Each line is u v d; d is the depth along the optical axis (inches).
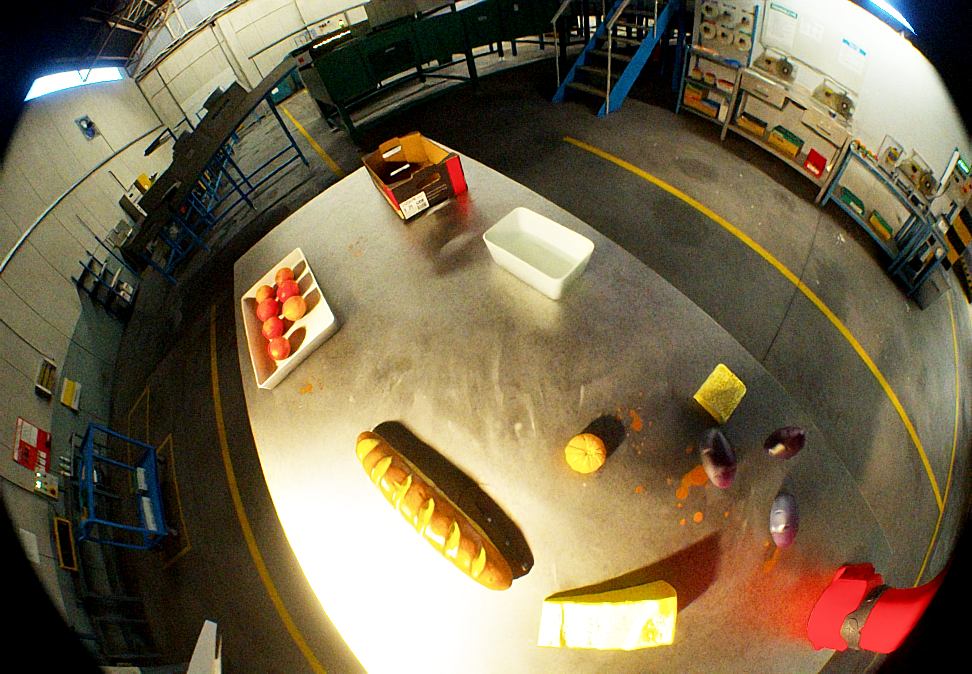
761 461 13.28
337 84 92.11
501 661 10.53
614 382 18.03
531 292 22.39
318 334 22.11
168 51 147.38
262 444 19.69
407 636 11.85
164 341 87.44
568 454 15.37
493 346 20.73
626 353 18.80
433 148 30.77
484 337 21.19
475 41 109.11
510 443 17.36
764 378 15.72
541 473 16.18
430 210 29.54
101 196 100.52
